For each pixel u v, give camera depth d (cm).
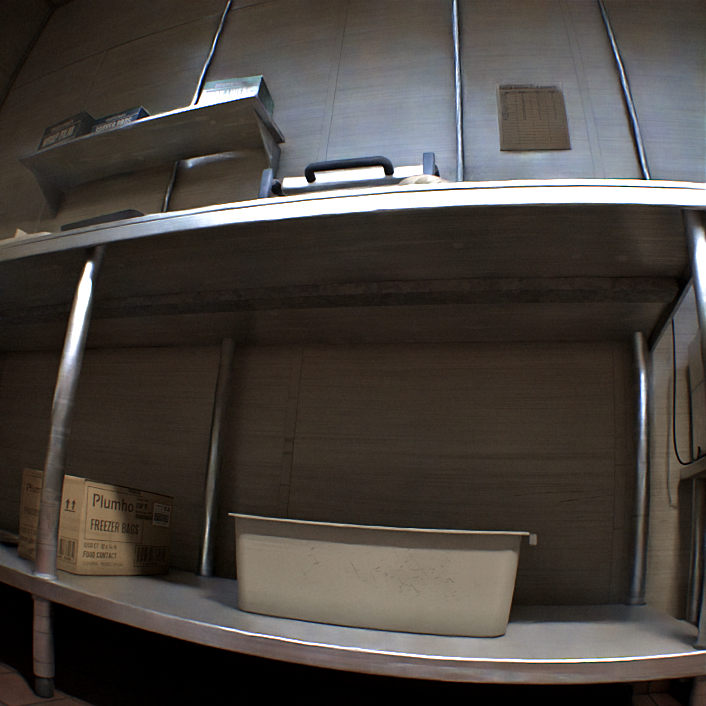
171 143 182.9
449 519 139.5
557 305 122.9
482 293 114.2
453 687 126.0
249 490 154.9
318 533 92.9
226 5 219.4
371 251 106.7
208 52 215.1
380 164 123.6
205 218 95.6
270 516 151.3
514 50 175.5
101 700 89.8
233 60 208.6
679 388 132.8
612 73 163.5
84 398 179.0
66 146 181.6
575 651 69.2
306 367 160.9
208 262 115.3
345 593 89.7
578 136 160.0
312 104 189.3
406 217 94.1
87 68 240.3
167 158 191.6
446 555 86.9
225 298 127.6
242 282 124.2
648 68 160.8
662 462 129.1
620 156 154.6
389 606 87.4
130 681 106.9
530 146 162.4
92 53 243.4
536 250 100.4
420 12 191.6
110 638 142.8
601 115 160.1
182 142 182.5
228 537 152.6
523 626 93.9
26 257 107.6
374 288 118.8
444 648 74.1
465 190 84.3
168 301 131.8
